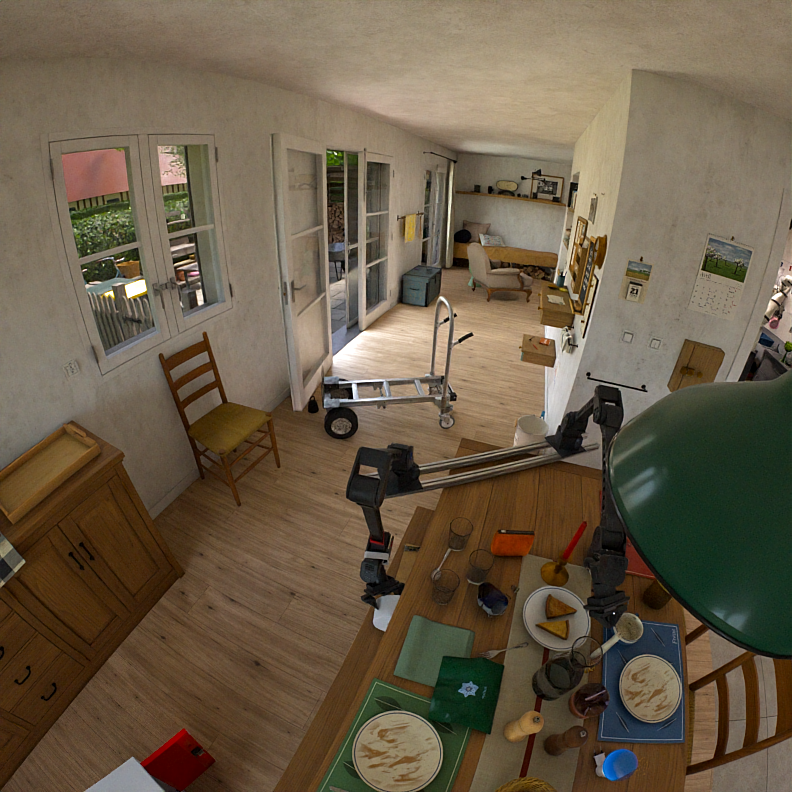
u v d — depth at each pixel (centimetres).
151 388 185.7
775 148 101.1
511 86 191.8
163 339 187.2
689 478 24.7
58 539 100.3
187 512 206.2
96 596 117.0
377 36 128.2
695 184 131.8
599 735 58.4
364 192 370.8
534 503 128.2
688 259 150.3
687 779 70.1
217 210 199.7
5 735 56.8
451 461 144.4
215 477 234.2
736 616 17.7
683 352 168.9
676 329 168.9
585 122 254.1
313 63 164.3
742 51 59.6
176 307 190.8
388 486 131.1
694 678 112.1
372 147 361.8
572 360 226.6
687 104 114.2
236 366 252.5
